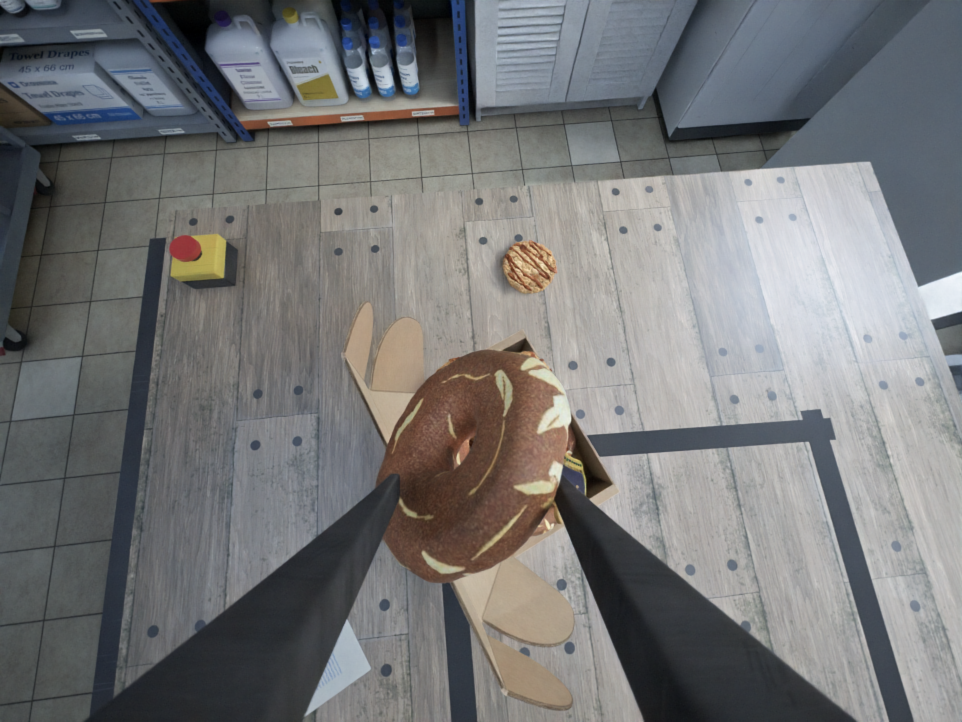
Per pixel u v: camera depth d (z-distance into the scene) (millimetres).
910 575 571
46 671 1119
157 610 540
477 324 650
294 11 1224
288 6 1294
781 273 684
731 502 590
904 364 648
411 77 1416
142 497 575
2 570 1179
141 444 596
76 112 1404
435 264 674
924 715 529
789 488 597
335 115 1488
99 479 1246
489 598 363
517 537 135
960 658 546
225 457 591
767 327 659
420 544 143
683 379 634
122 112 1424
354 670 527
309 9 1304
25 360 1333
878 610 558
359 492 583
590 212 705
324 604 83
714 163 1583
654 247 691
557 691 278
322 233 684
